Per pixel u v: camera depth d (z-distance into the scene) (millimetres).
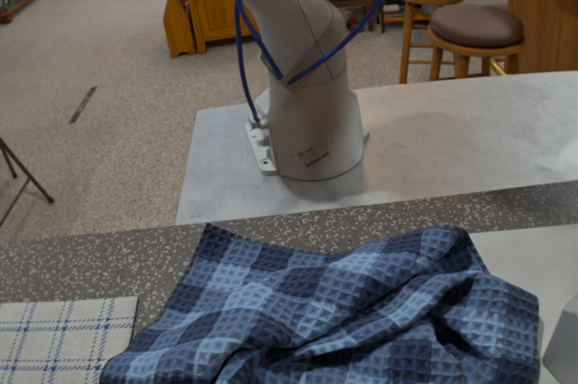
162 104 2704
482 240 398
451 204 439
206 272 404
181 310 375
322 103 676
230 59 3081
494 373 288
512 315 305
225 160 798
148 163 2249
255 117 744
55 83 3229
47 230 1945
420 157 747
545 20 1857
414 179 707
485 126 795
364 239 418
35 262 437
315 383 312
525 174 687
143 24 3963
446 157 740
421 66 2724
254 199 712
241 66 634
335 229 432
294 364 326
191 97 2724
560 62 1797
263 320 309
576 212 409
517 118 806
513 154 728
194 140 858
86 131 2583
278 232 437
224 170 777
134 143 2408
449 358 292
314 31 614
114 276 414
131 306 381
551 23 1804
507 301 308
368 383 308
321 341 324
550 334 316
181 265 417
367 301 336
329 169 726
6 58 3975
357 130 753
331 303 327
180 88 2837
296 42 620
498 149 742
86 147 2444
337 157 724
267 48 652
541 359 302
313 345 319
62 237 462
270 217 453
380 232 422
